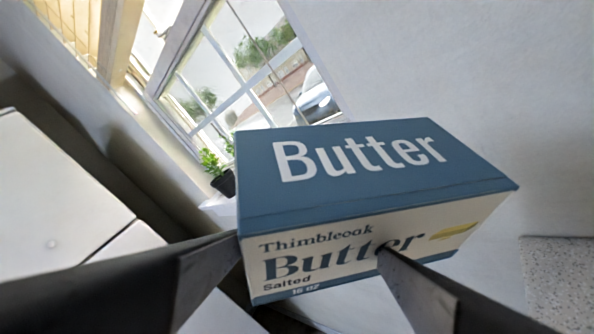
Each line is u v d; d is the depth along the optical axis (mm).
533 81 234
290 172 97
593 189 267
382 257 102
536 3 202
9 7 742
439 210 97
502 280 425
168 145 866
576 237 304
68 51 729
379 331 922
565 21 200
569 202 288
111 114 889
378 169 102
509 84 245
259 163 100
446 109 291
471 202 100
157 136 846
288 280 104
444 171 104
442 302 55
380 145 117
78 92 919
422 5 240
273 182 91
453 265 465
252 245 79
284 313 1617
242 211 79
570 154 257
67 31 675
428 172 103
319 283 116
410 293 71
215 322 954
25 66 1051
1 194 643
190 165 907
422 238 111
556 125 247
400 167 104
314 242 88
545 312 265
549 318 259
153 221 1491
